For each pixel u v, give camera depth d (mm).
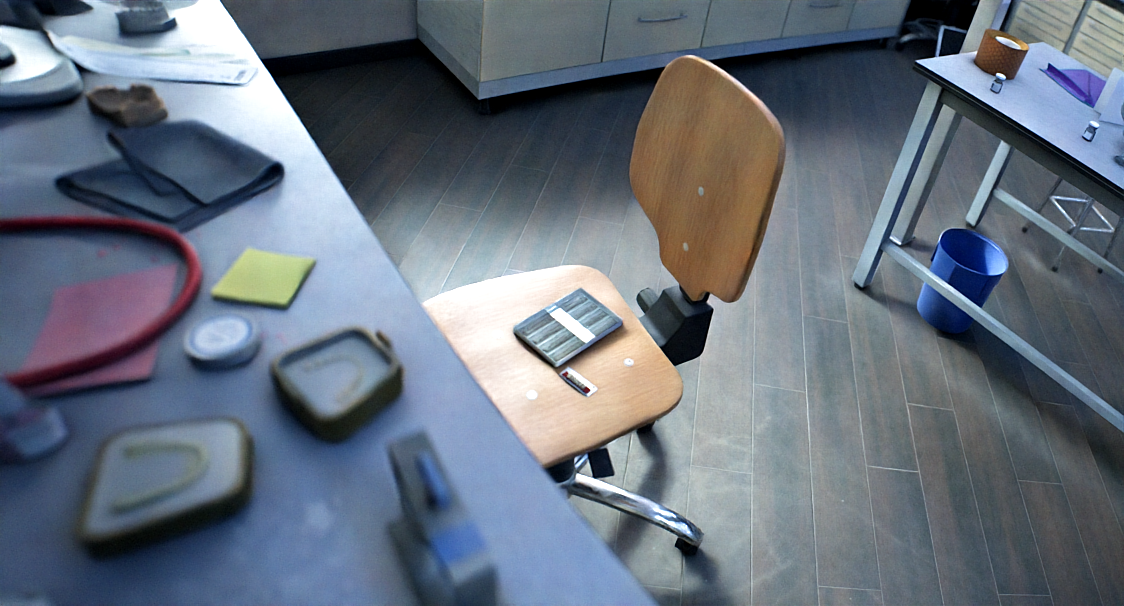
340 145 2171
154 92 782
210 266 649
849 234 2675
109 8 947
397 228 1967
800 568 1552
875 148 3306
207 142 757
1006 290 2702
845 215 2771
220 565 453
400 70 2643
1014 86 2069
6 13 740
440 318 1156
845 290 2403
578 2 2577
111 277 594
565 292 1295
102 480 449
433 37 2613
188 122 760
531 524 568
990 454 2007
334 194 791
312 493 517
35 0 751
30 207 636
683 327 1315
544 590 528
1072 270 2980
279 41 2308
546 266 2052
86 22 903
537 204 2260
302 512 502
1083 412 2273
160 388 536
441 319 1155
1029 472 1994
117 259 619
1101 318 2754
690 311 1318
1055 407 2252
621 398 1148
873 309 2368
